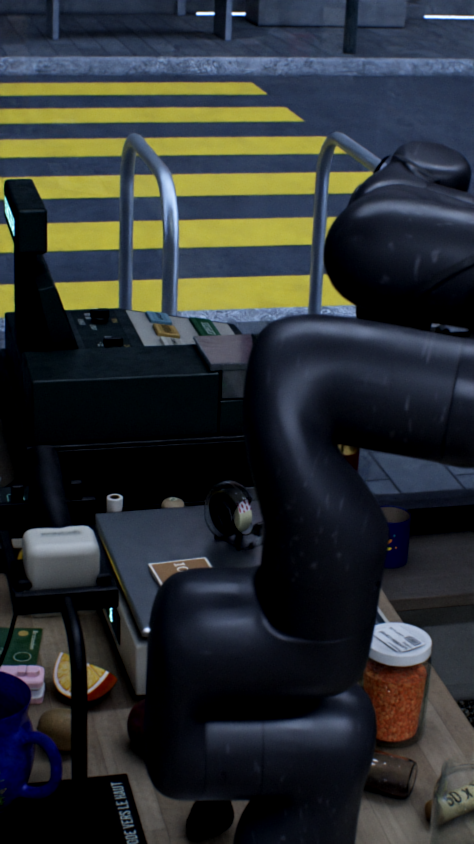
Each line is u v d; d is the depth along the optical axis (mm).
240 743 1108
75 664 1288
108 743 1626
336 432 1001
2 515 1466
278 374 982
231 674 1047
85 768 1326
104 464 2120
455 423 975
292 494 978
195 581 1062
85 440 2105
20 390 2218
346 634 1042
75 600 1357
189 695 1056
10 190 2238
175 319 2470
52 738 1585
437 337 1000
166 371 2110
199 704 1069
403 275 1045
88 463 2113
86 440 2106
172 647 1044
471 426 974
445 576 3032
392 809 1539
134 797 1539
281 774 1115
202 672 1044
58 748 1590
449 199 1200
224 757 1107
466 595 2975
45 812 1507
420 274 1043
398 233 1044
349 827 1157
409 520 3036
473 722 3339
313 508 979
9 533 1464
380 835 1498
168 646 1046
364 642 1063
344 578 1007
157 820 1506
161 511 1932
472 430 975
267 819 1163
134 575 1770
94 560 1363
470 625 3250
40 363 2118
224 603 1049
